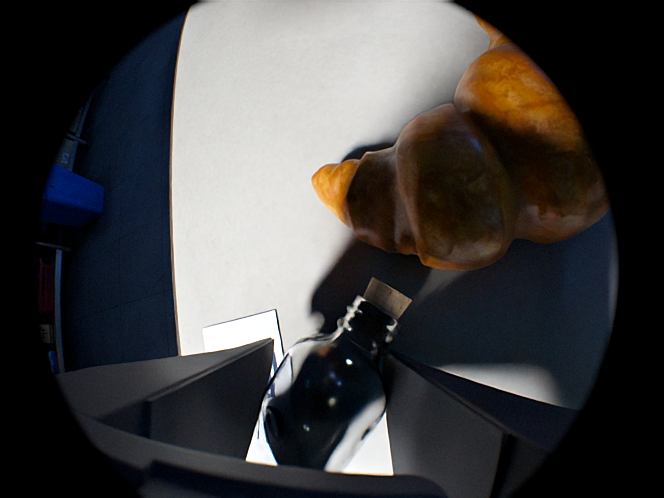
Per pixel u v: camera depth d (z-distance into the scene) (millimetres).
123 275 1353
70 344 1528
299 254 123
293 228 126
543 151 52
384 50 122
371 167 84
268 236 131
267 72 148
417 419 61
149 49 1728
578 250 83
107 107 1804
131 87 1688
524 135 53
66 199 1293
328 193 97
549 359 83
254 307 128
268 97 144
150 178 1378
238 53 161
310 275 120
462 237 63
